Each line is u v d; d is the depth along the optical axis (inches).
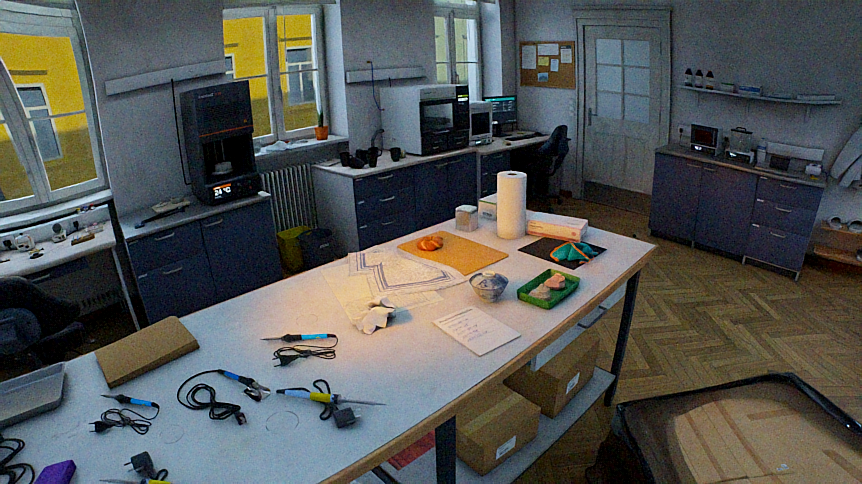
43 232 90.99
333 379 41.30
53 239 88.40
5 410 34.33
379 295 56.27
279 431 34.61
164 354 42.63
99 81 94.74
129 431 32.74
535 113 210.62
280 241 142.58
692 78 146.34
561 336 52.16
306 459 31.77
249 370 42.51
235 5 115.90
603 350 97.01
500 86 207.05
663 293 118.76
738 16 123.99
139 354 42.34
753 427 45.00
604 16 164.39
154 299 100.42
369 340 47.37
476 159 166.29
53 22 91.38
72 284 99.91
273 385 40.38
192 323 51.01
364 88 156.41
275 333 48.99
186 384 39.88
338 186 139.63
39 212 96.08
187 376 41.11
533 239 71.76
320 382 40.88
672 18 142.99
